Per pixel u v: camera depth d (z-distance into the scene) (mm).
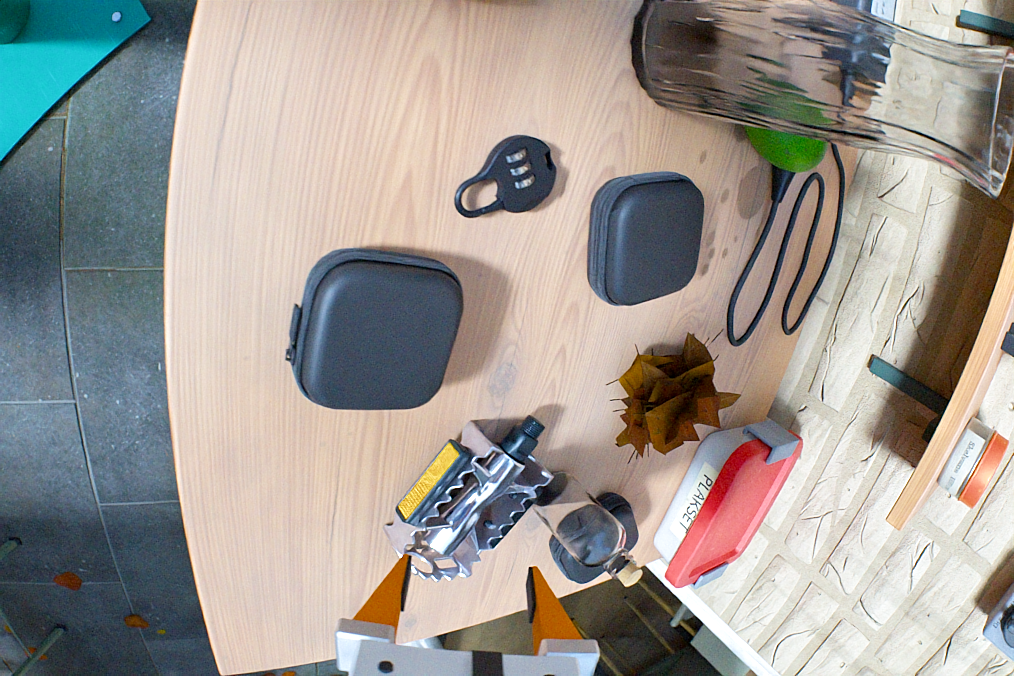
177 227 208
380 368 254
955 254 394
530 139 265
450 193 269
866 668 439
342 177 238
